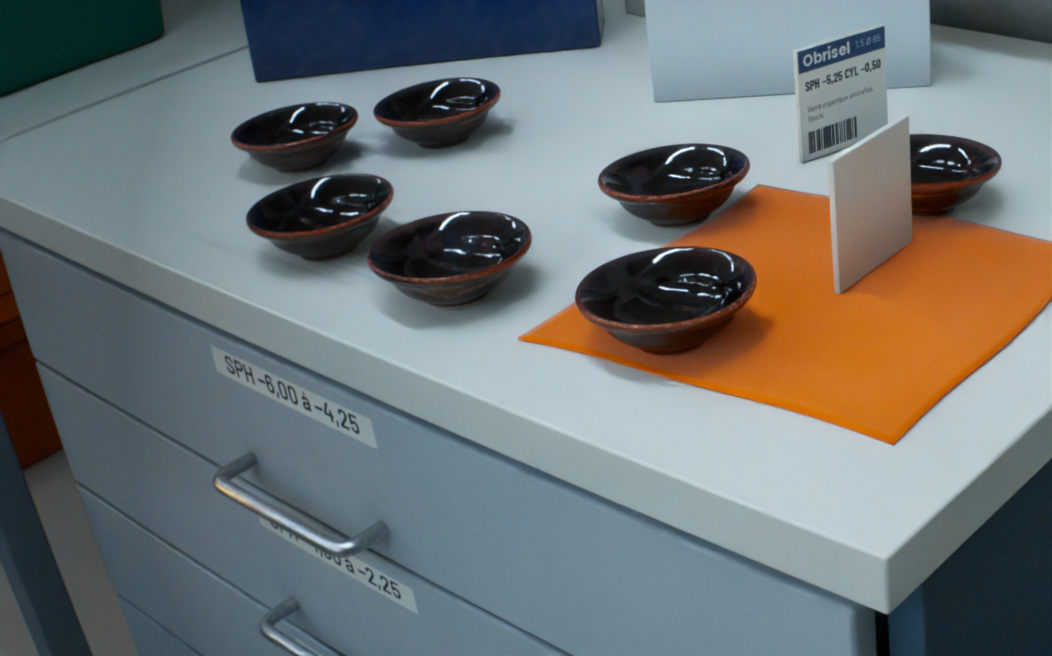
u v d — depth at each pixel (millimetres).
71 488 1893
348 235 830
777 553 619
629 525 708
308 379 841
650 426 673
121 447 1076
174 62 1242
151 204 945
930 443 652
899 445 652
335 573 929
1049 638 774
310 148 952
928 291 779
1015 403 679
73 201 959
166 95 1157
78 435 1128
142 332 962
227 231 896
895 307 764
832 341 735
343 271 835
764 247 835
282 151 941
